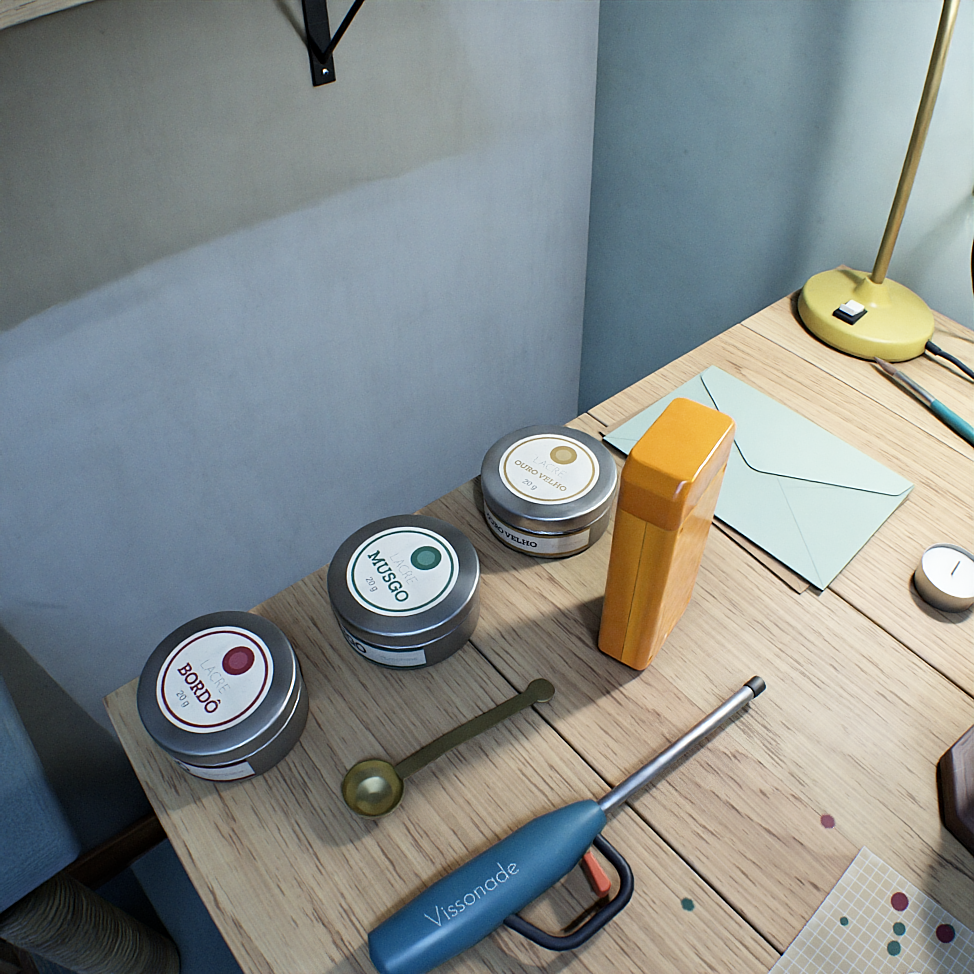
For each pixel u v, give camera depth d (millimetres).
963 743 304
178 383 652
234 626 333
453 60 646
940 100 502
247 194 595
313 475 831
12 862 420
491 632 371
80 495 642
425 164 696
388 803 306
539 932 259
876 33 513
